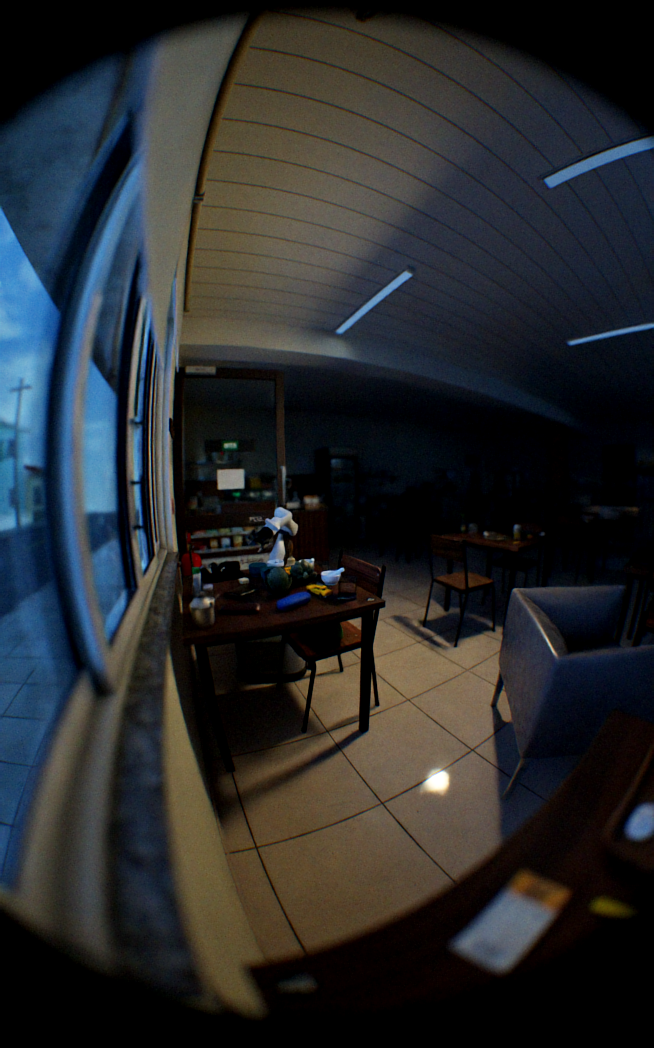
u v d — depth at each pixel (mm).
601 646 955
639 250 725
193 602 993
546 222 934
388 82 314
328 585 1461
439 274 1766
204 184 653
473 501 9559
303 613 1134
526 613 1021
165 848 165
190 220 829
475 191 889
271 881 508
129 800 216
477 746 1084
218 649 2183
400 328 2742
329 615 1125
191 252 1055
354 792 932
